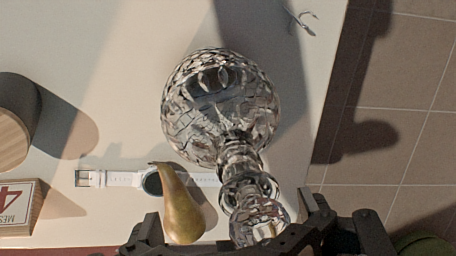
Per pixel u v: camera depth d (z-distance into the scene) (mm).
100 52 545
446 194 1869
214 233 728
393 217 1876
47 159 605
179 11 538
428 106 1618
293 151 675
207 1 539
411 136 1673
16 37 517
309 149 679
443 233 1995
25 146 480
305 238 202
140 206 673
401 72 1523
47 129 583
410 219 1903
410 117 1627
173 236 641
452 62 1542
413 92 1574
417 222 1921
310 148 678
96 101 576
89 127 593
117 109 587
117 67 559
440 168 1786
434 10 1429
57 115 576
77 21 522
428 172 1784
